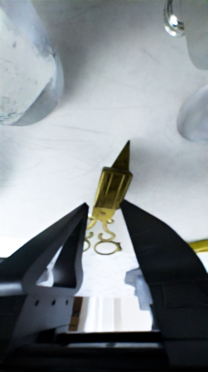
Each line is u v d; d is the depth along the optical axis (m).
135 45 0.067
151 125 0.087
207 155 0.099
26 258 0.056
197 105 0.064
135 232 0.055
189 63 0.071
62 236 0.073
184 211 0.130
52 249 0.064
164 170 0.105
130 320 1.118
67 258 0.081
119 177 0.080
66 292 0.065
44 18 0.062
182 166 0.104
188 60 0.070
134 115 0.084
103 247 0.163
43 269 0.056
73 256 0.081
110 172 0.079
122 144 0.094
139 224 0.060
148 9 0.061
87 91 0.078
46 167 0.104
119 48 0.068
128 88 0.077
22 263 0.053
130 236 0.053
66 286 0.075
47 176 0.109
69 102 0.081
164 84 0.076
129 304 1.232
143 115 0.084
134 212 0.072
